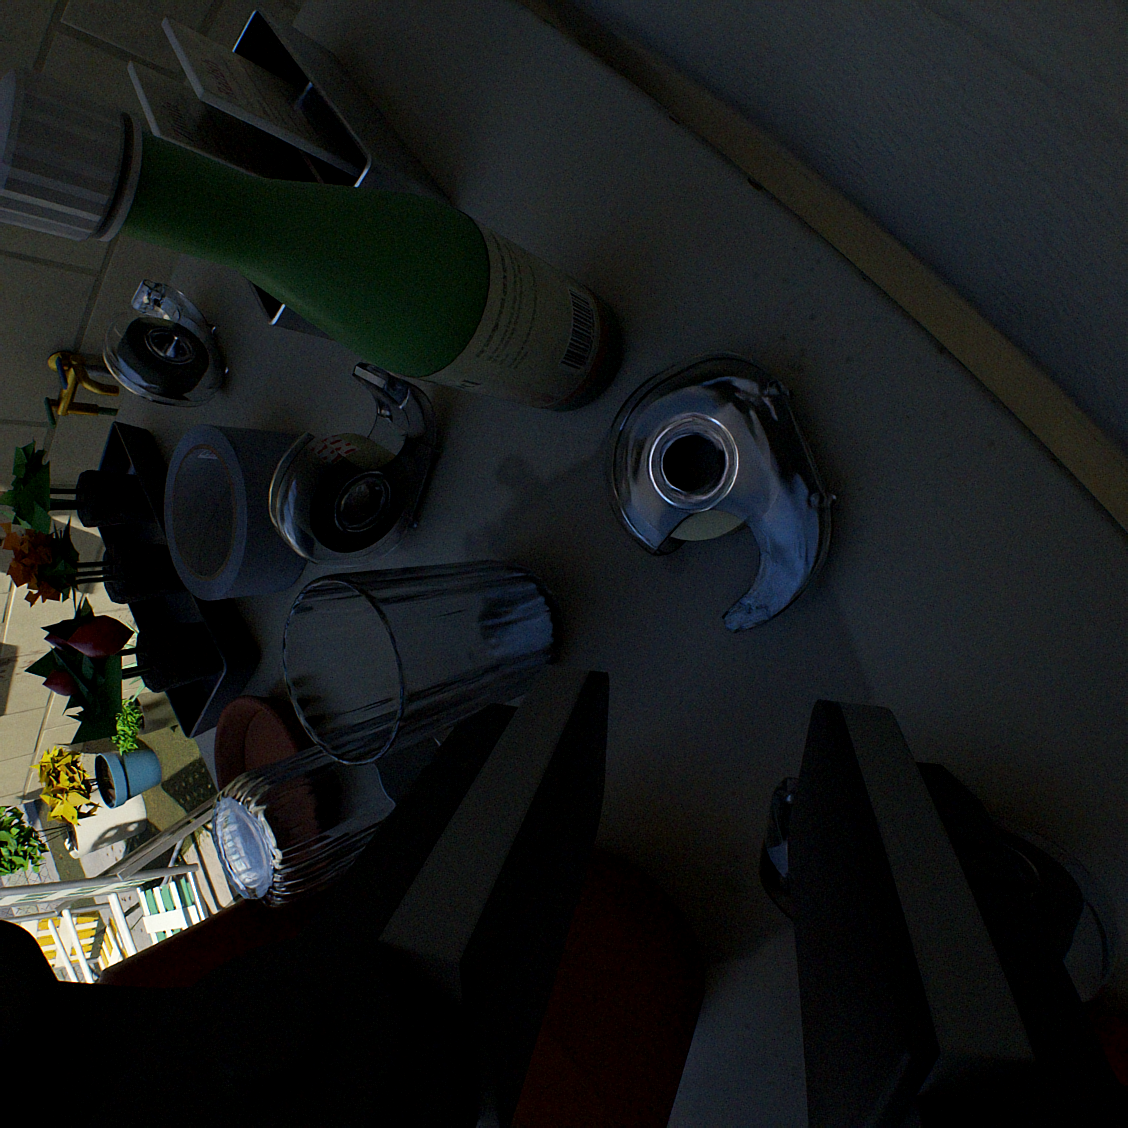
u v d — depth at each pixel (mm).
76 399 1183
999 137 112
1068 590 169
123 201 101
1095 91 71
